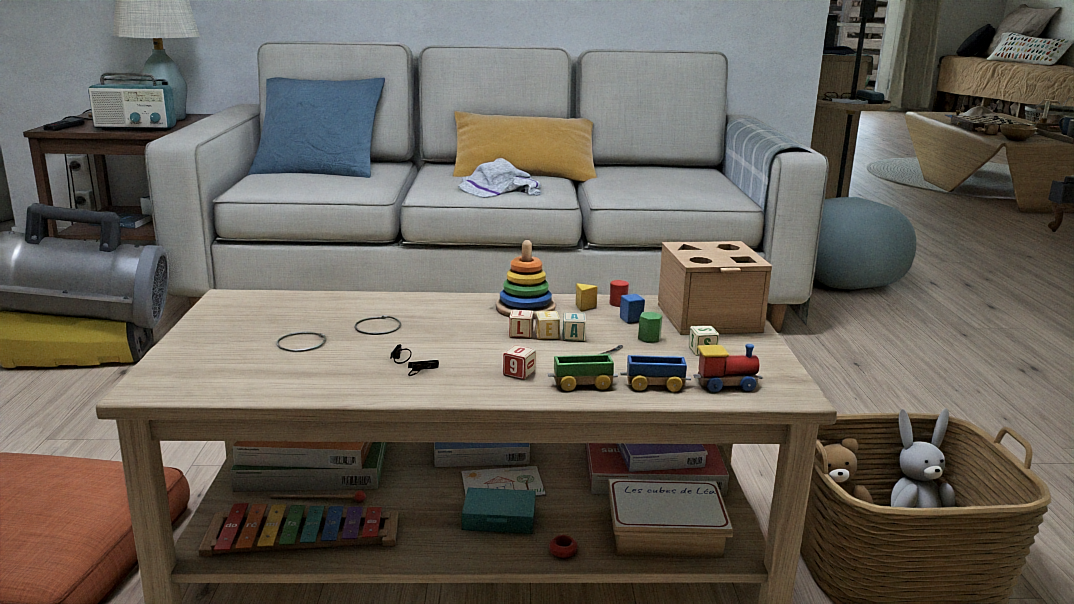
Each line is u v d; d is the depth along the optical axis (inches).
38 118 134.57
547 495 65.47
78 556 59.72
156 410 50.51
